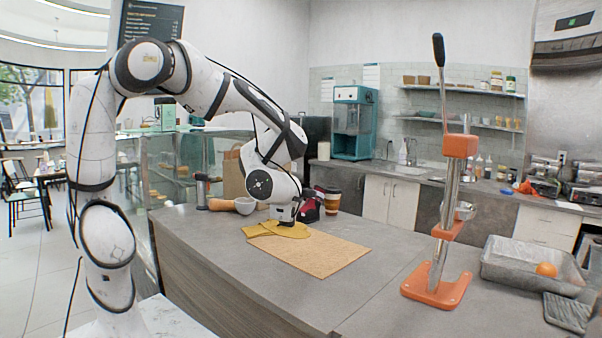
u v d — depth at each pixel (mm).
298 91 3572
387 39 2838
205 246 939
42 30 3490
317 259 884
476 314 570
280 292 708
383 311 629
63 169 2883
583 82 1660
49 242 2425
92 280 431
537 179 1806
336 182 2715
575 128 1732
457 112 2482
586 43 1518
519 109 2045
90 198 468
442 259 632
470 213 662
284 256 896
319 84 3537
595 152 1668
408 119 2787
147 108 2239
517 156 2127
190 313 1134
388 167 2665
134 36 1957
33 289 1676
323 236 1060
